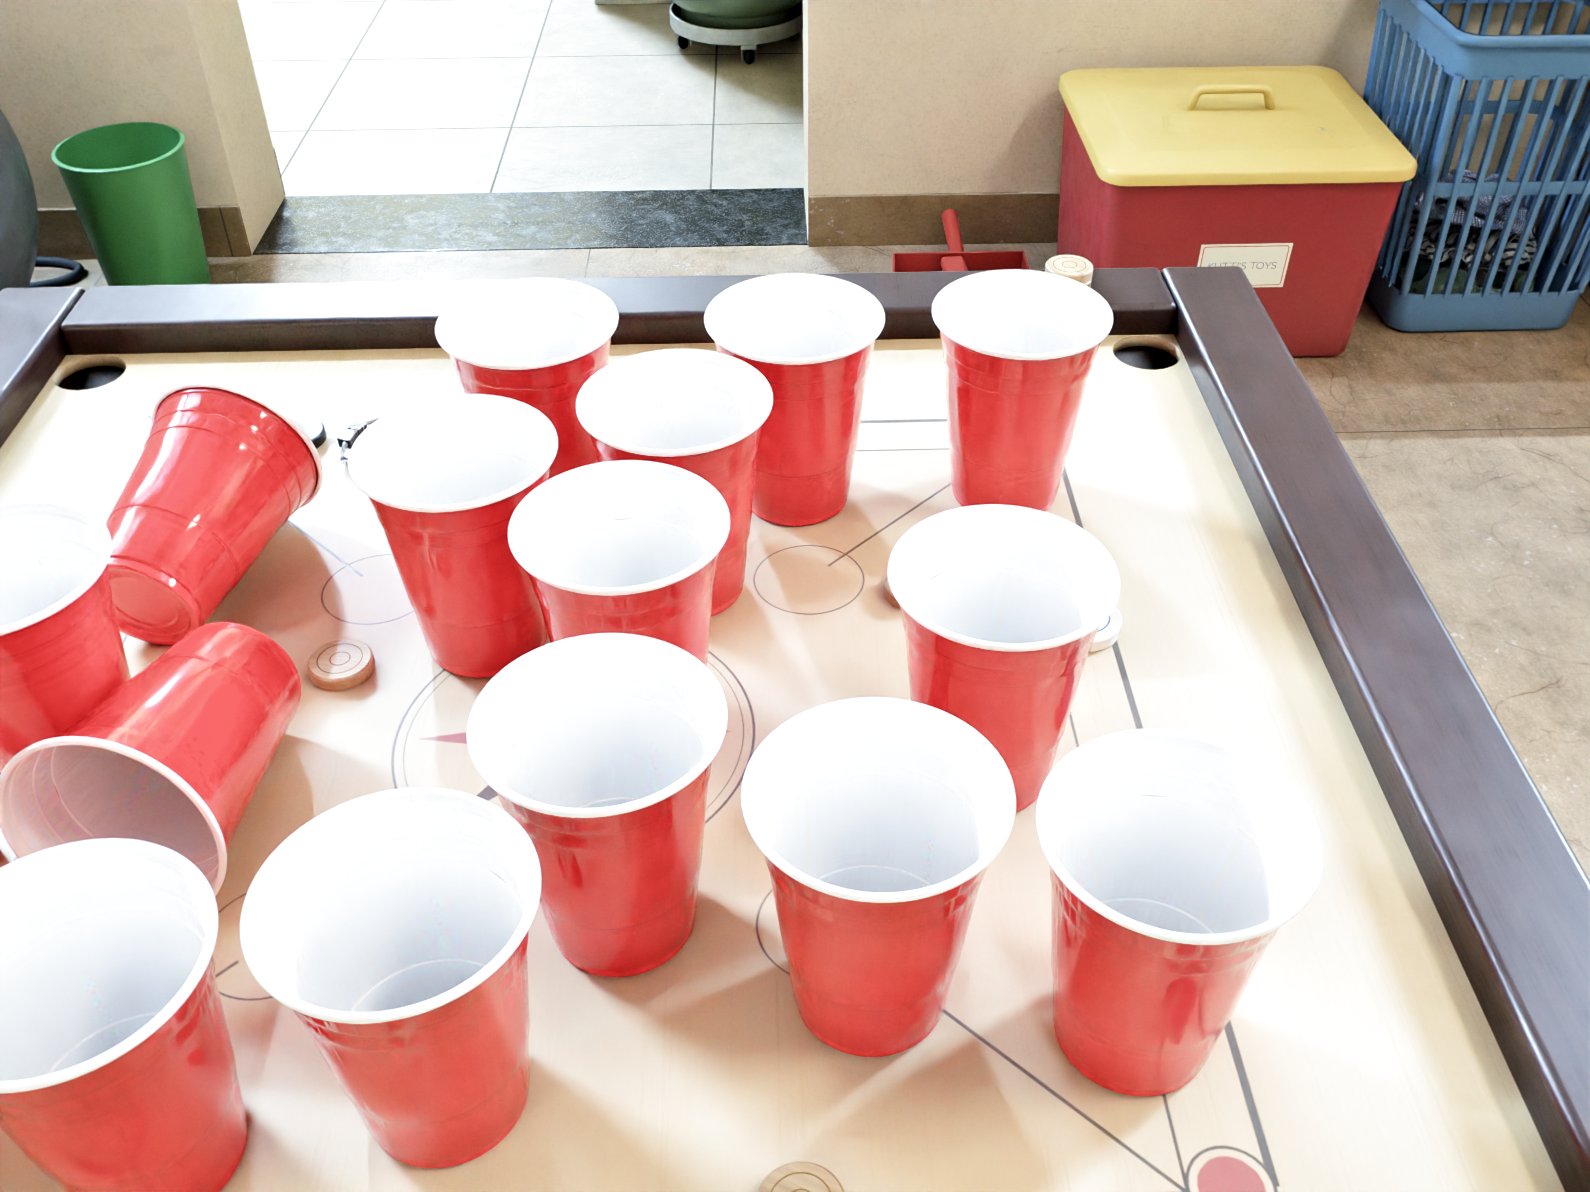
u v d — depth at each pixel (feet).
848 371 2.479
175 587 2.328
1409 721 2.196
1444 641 2.337
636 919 1.834
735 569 2.464
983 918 2.006
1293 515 2.600
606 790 2.003
